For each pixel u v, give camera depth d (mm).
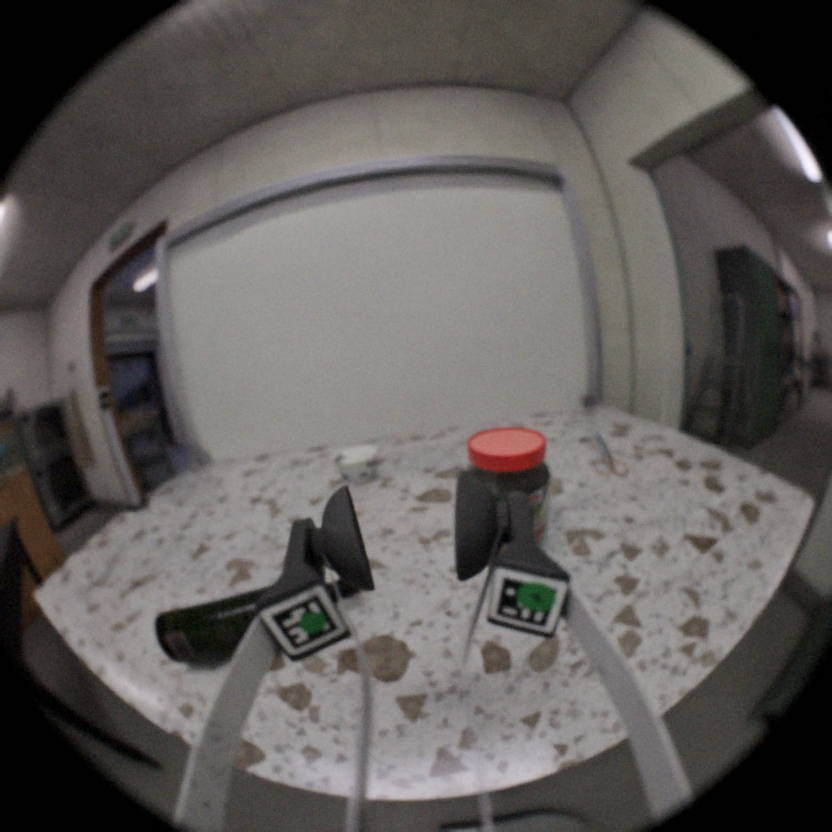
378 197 628
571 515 326
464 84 928
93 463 1631
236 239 624
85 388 1426
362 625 216
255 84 586
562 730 83
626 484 356
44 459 1010
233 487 563
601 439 519
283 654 177
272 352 722
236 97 630
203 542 350
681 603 138
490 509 80
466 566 73
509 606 57
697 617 112
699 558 171
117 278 1983
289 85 717
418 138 1101
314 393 759
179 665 129
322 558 80
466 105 1006
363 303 706
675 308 1070
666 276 1024
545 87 812
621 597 181
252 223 616
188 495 530
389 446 719
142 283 2452
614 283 1324
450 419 800
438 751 90
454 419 801
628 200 1008
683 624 116
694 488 281
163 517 423
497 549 77
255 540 361
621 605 173
